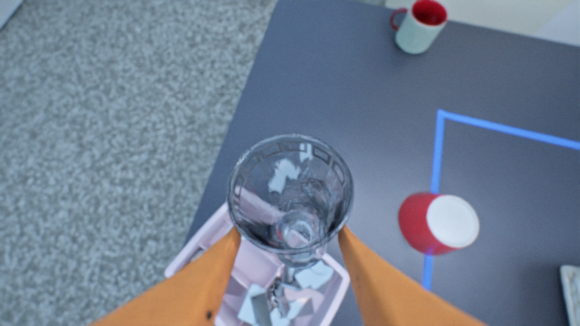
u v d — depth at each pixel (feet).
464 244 1.483
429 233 1.529
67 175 4.680
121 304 4.017
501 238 1.735
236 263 1.453
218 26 5.713
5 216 4.462
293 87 2.120
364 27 2.306
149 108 5.091
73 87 5.262
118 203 4.510
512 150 1.928
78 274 4.159
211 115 5.027
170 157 4.765
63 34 5.693
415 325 0.227
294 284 1.372
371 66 2.176
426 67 2.166
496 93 2.081
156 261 4.207
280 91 2.110
